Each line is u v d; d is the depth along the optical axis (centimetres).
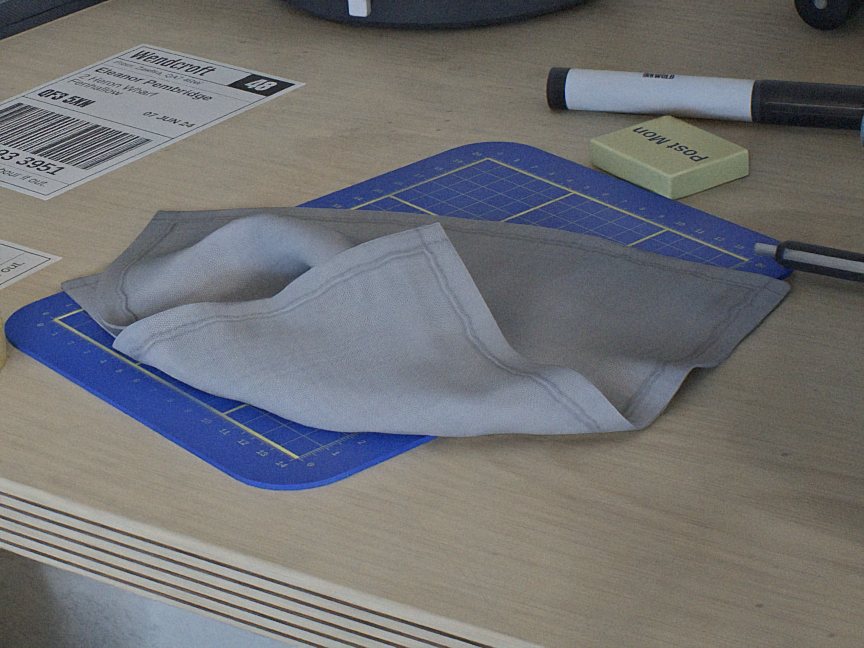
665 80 101.2
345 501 76.0
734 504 73.3
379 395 78.8
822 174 95.0
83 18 120.6
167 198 99.2
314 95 108.1
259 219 87.5
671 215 92.4
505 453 77.7
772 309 84.6
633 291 86.3
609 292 86.3
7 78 113.8
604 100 102.2
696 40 109.9
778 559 70.2
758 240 89.6
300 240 85.3
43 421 82.8
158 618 177.0
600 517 73.5
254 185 99.5
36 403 84.0
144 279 89.6
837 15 107.9
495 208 94.6
